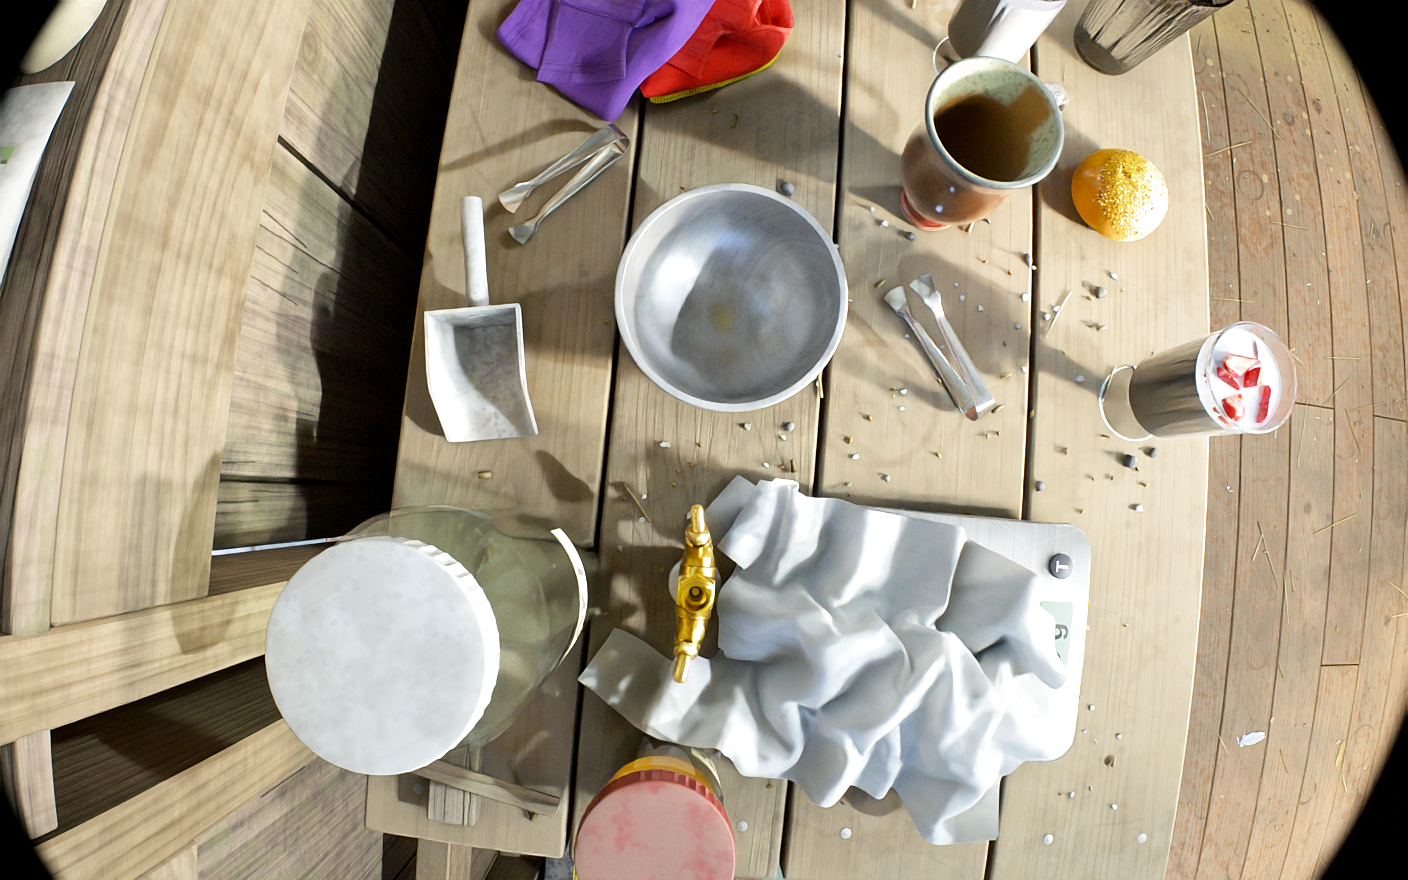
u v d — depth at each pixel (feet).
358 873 2.129
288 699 0.766
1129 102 1.638
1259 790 4.263
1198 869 4.218
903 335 1.590
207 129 0.849
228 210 0.921
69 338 0.673
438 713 0.765
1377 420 4.464
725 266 1.568
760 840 1.500
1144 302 1.595
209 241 0.890
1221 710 4.309
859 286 1.599
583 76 1.591
